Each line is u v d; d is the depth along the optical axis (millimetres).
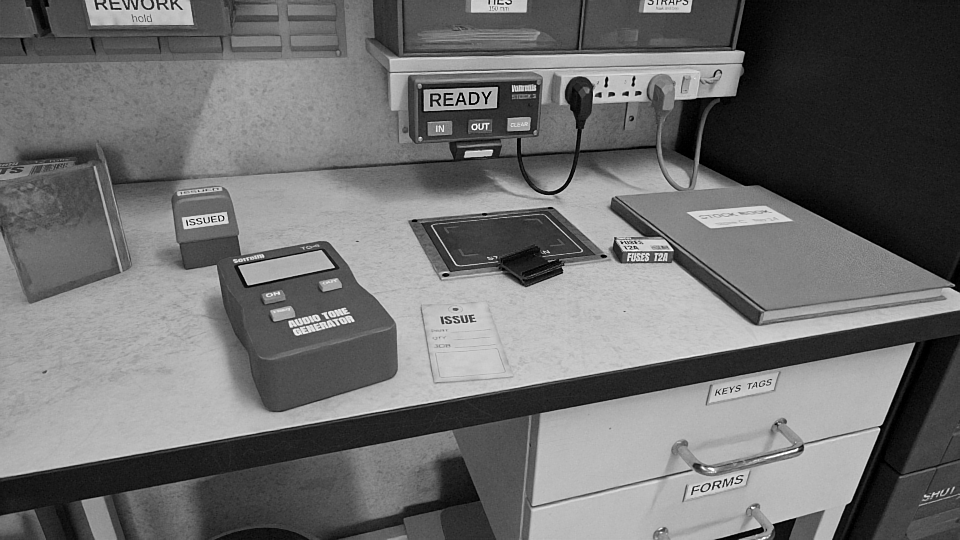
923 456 728
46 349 496
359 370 453
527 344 520
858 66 724
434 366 488
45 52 767
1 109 785
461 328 538
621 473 568
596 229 740
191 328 528
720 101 934
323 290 494
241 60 841
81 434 412
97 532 1021
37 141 811
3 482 377
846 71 739
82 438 409
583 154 1012
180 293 580
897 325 570
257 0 813
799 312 567
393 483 1257
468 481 1318
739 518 657
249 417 431
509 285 611
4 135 798
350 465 1204
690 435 573
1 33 548
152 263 633
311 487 1199
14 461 390
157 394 451
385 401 450
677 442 570
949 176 639
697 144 930
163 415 431
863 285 595
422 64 732
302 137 908
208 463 415
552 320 555
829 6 751
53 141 817
